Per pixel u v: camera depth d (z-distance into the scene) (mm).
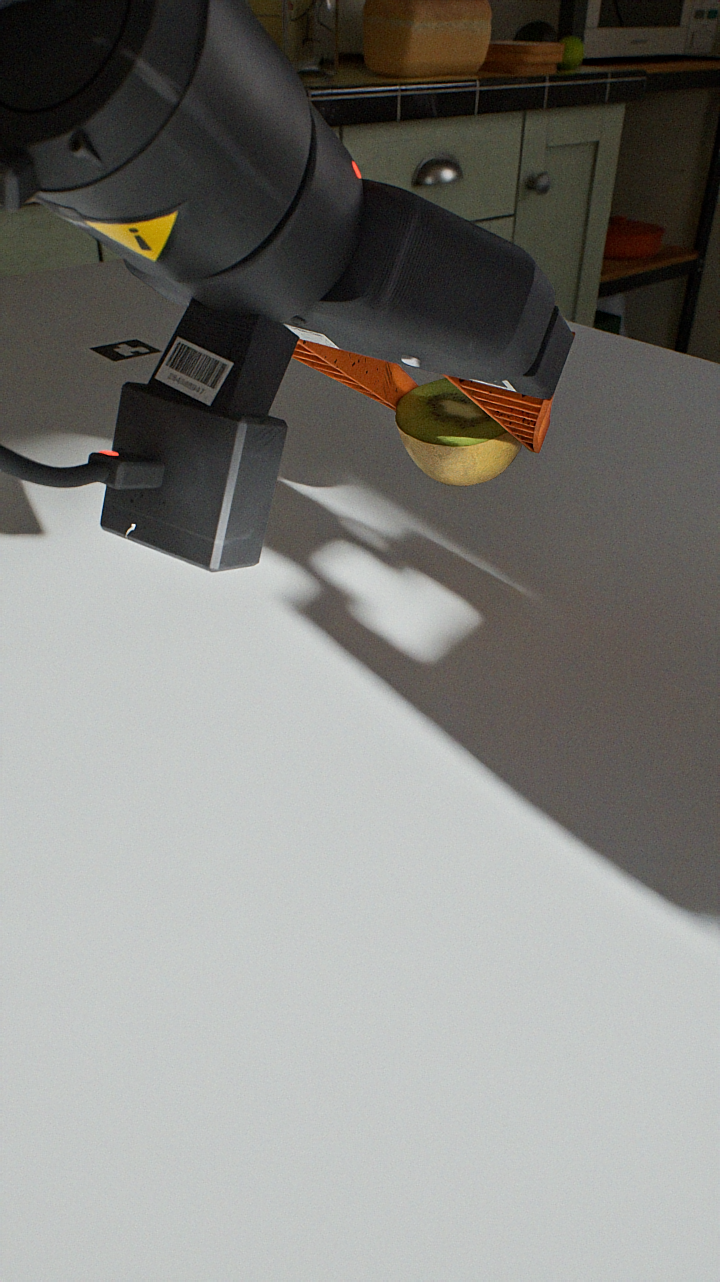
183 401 256
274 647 407
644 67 1861
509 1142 233
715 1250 214
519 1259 212
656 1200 222
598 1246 214
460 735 361
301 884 300
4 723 363
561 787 338
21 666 394
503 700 379
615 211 2433
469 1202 221
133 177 189
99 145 183
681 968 276
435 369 281
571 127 1581
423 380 691
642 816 326
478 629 421
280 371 270
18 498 523
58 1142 232
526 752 353
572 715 372
